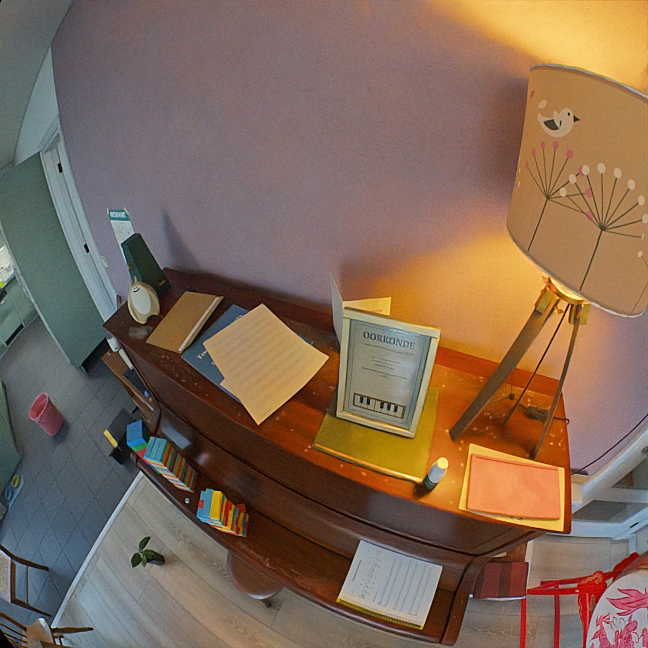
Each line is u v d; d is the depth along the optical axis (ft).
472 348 2.287
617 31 0.505
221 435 2.662
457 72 1.211
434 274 2.066
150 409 5.238
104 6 1.355
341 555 2.439
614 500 2.513
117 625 2.448
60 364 7.659
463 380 1.971
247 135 2.000
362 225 2.092
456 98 1.308
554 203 0.688
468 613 3.198
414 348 1.459
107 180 3.199
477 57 1.103
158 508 4.719
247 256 2.812
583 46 0.718
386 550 2.364
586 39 0.679
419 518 1.807
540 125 0.657
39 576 2.226
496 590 2.618
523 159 0.821
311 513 2.671
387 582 2.141
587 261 0.638
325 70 1.498
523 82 1.061
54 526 3.479
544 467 1.350
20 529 2.807
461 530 1.698
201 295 2.847
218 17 1.406
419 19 1.096
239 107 1.868
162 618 2.956
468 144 1.440
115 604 2.796
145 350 2.288
